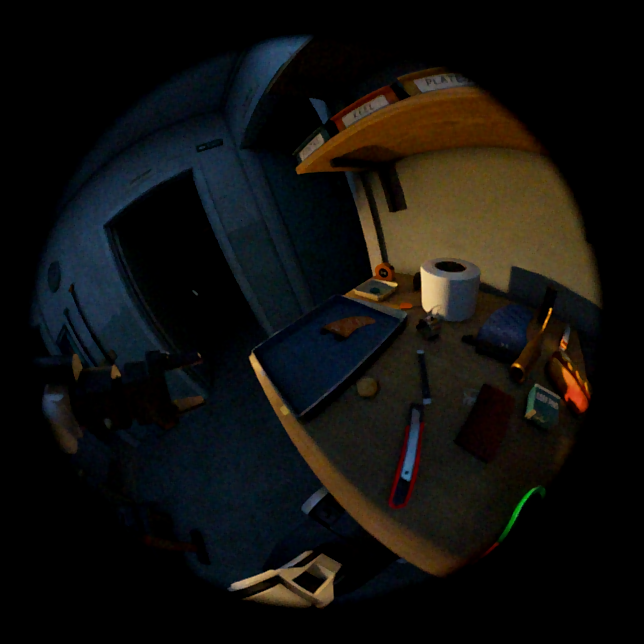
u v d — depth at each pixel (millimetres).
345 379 252
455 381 195
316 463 176
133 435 870
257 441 943
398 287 496
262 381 349
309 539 263
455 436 131
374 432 191
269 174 1024
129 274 804
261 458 822
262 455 841
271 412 1141
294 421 246
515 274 207
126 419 87
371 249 621
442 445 132
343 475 151
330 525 305
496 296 280
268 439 944
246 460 817
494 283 282
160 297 1342
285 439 921
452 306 276
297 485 631
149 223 1733
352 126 146
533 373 101
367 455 166
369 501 110
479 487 53
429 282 303
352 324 402
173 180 711
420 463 128
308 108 867
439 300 296
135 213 1142
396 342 317
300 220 1333
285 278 1596
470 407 149
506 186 105
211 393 1499
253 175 994
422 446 145
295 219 1306
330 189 1356
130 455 694
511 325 190
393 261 581
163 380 137
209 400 1413
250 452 871
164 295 1476
